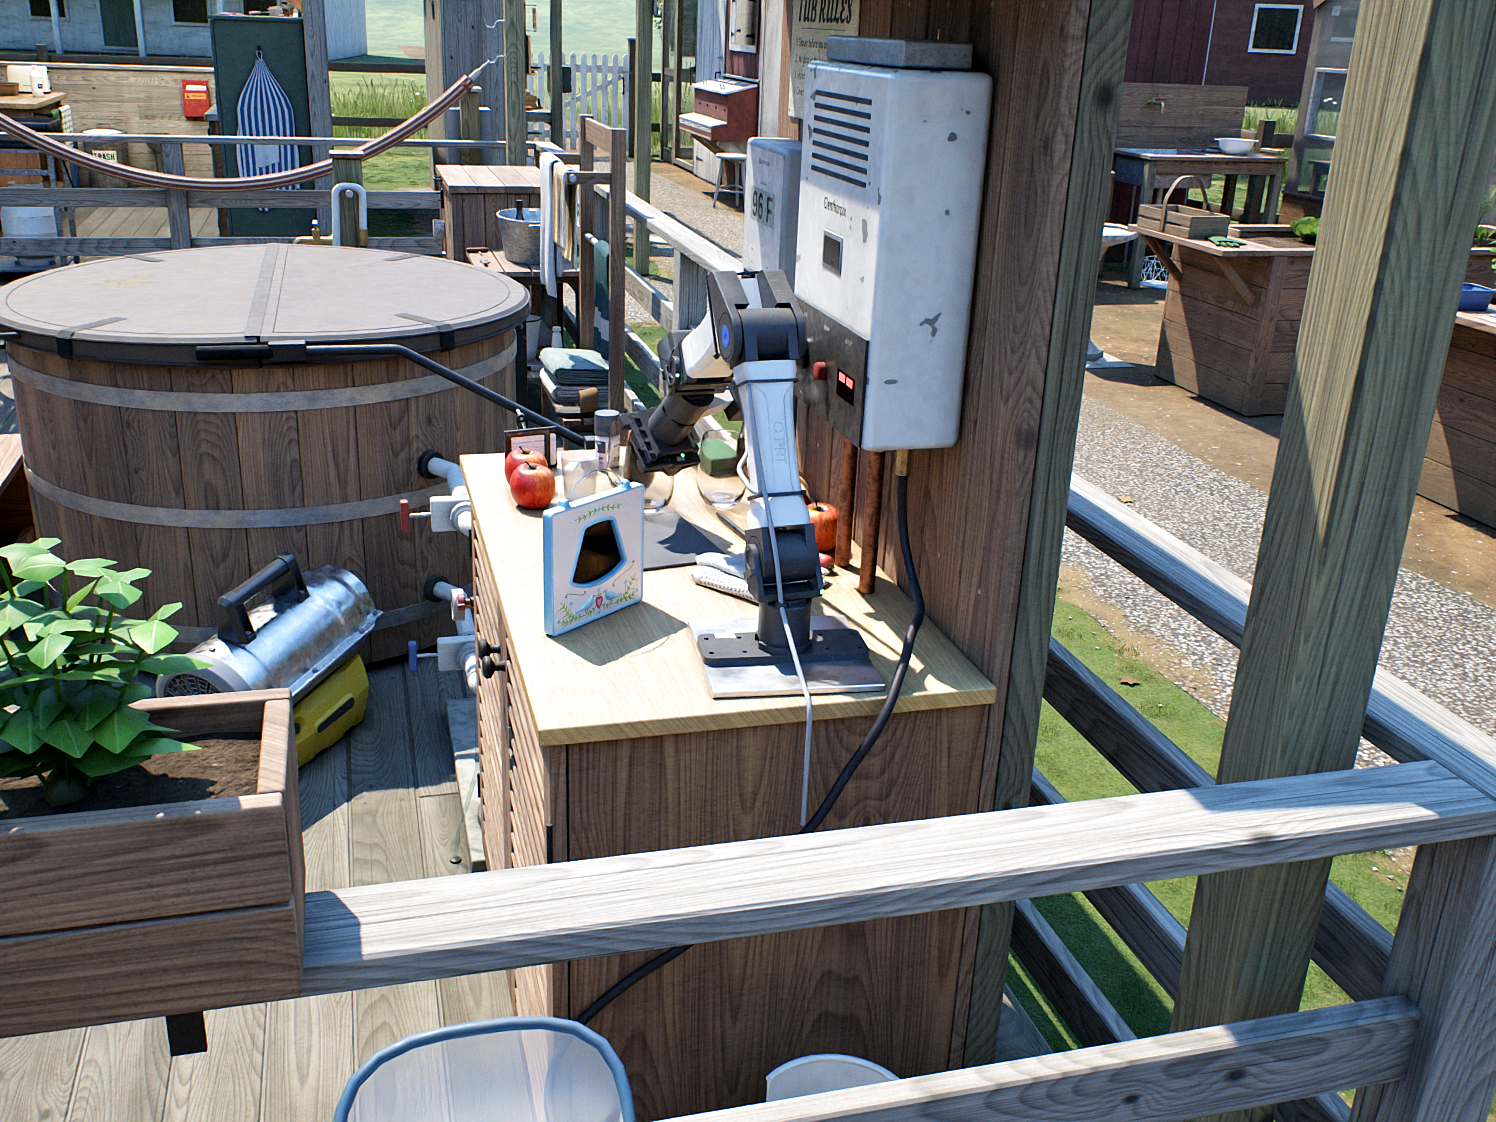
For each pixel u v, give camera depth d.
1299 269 6.071
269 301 3.451
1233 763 1.397
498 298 3.692
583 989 1.641
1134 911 1.919
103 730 0.868
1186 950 1.500
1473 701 3.619
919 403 1.642
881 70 1.534
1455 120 1.124
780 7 12.166
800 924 1.071
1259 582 1.338
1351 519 1.243
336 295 3.580
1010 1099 1.244
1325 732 1.327
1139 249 9.208
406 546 3.461
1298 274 6.079
